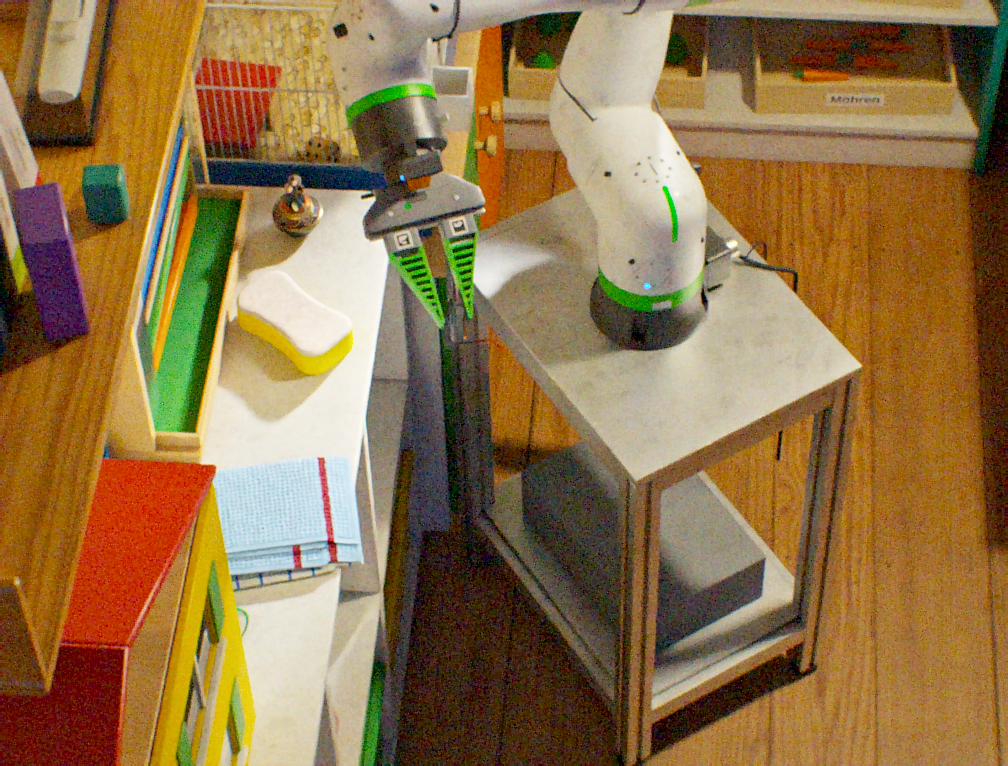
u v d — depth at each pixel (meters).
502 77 4.478
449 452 3.817
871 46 4.479
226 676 2.622
